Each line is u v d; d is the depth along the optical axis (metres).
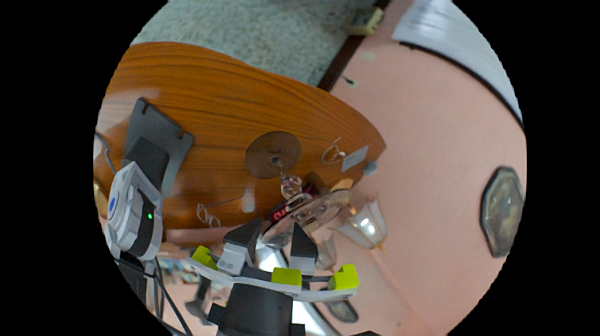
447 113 0.341
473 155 0.249
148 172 0.076
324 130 0.291
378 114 0.634
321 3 0.422
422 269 0.354
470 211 0.238
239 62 0.118
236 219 0.360
